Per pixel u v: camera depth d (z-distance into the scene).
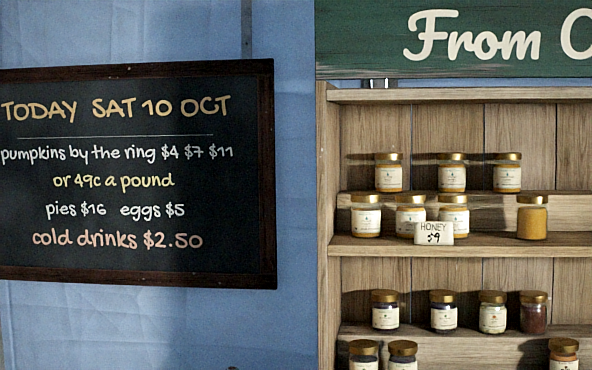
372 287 1.704
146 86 1.764
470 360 1.568
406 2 1.330
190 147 1.761
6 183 1.842
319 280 1.398
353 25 1.348
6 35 1.854
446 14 1.321
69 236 1.827
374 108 1.668
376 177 1.606
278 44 1.752
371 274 1.701
